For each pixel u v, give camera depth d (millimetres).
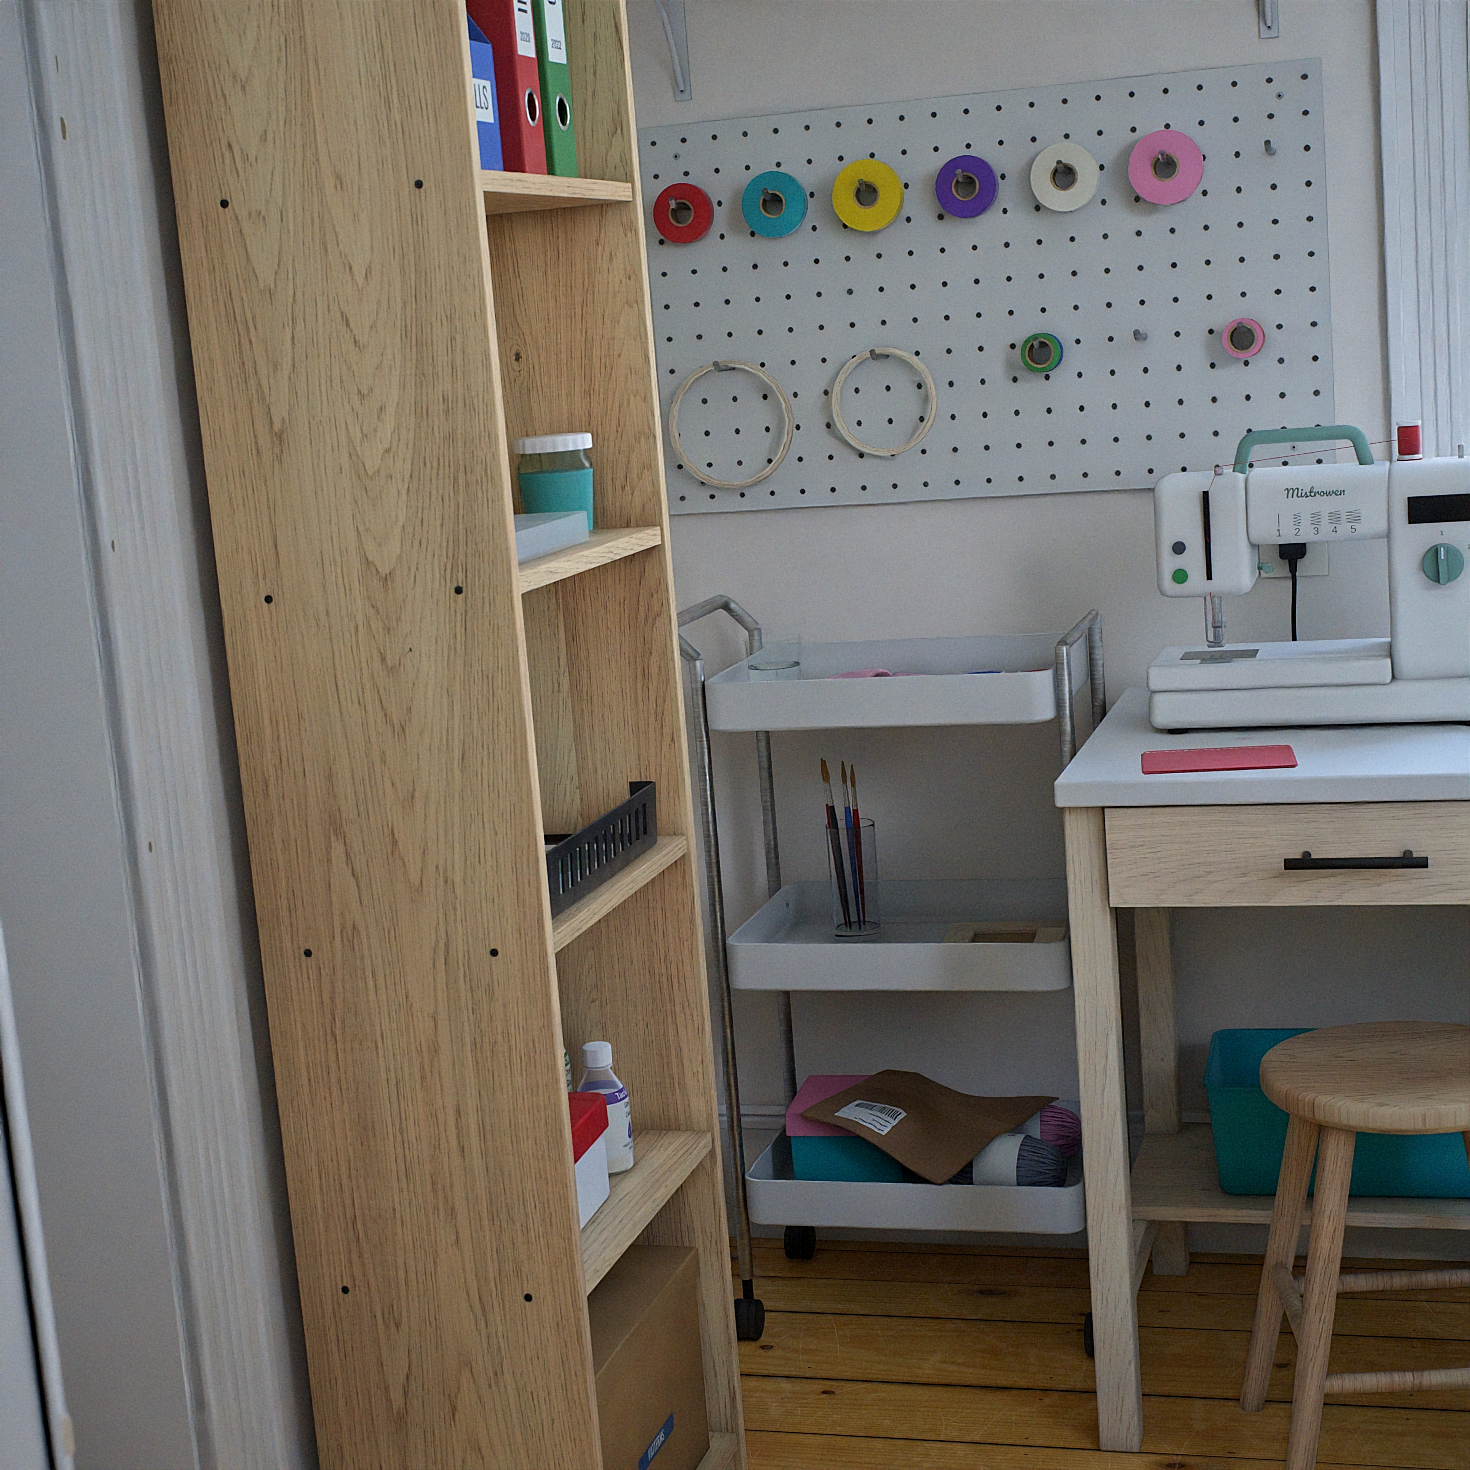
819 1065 3353
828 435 3166
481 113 2107
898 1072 3185
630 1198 2403
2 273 1971
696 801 3333
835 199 3059
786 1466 2726
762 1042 3370
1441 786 2439
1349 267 2969
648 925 2561
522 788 2111
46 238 1959
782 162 3118
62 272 1961
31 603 2019
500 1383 2225
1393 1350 2895
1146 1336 2988
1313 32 2932
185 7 2067
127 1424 2142
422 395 2071
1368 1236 3164
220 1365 2144
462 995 2164
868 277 3114
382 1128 2211
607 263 2443
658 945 2562
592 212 2437
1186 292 3007
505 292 2478
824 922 3260
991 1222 2940
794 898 3264
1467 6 2860
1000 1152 3005
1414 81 2892
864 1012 3320
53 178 1949
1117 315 3036
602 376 2466
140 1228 2101
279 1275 2287
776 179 3082
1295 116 2934
